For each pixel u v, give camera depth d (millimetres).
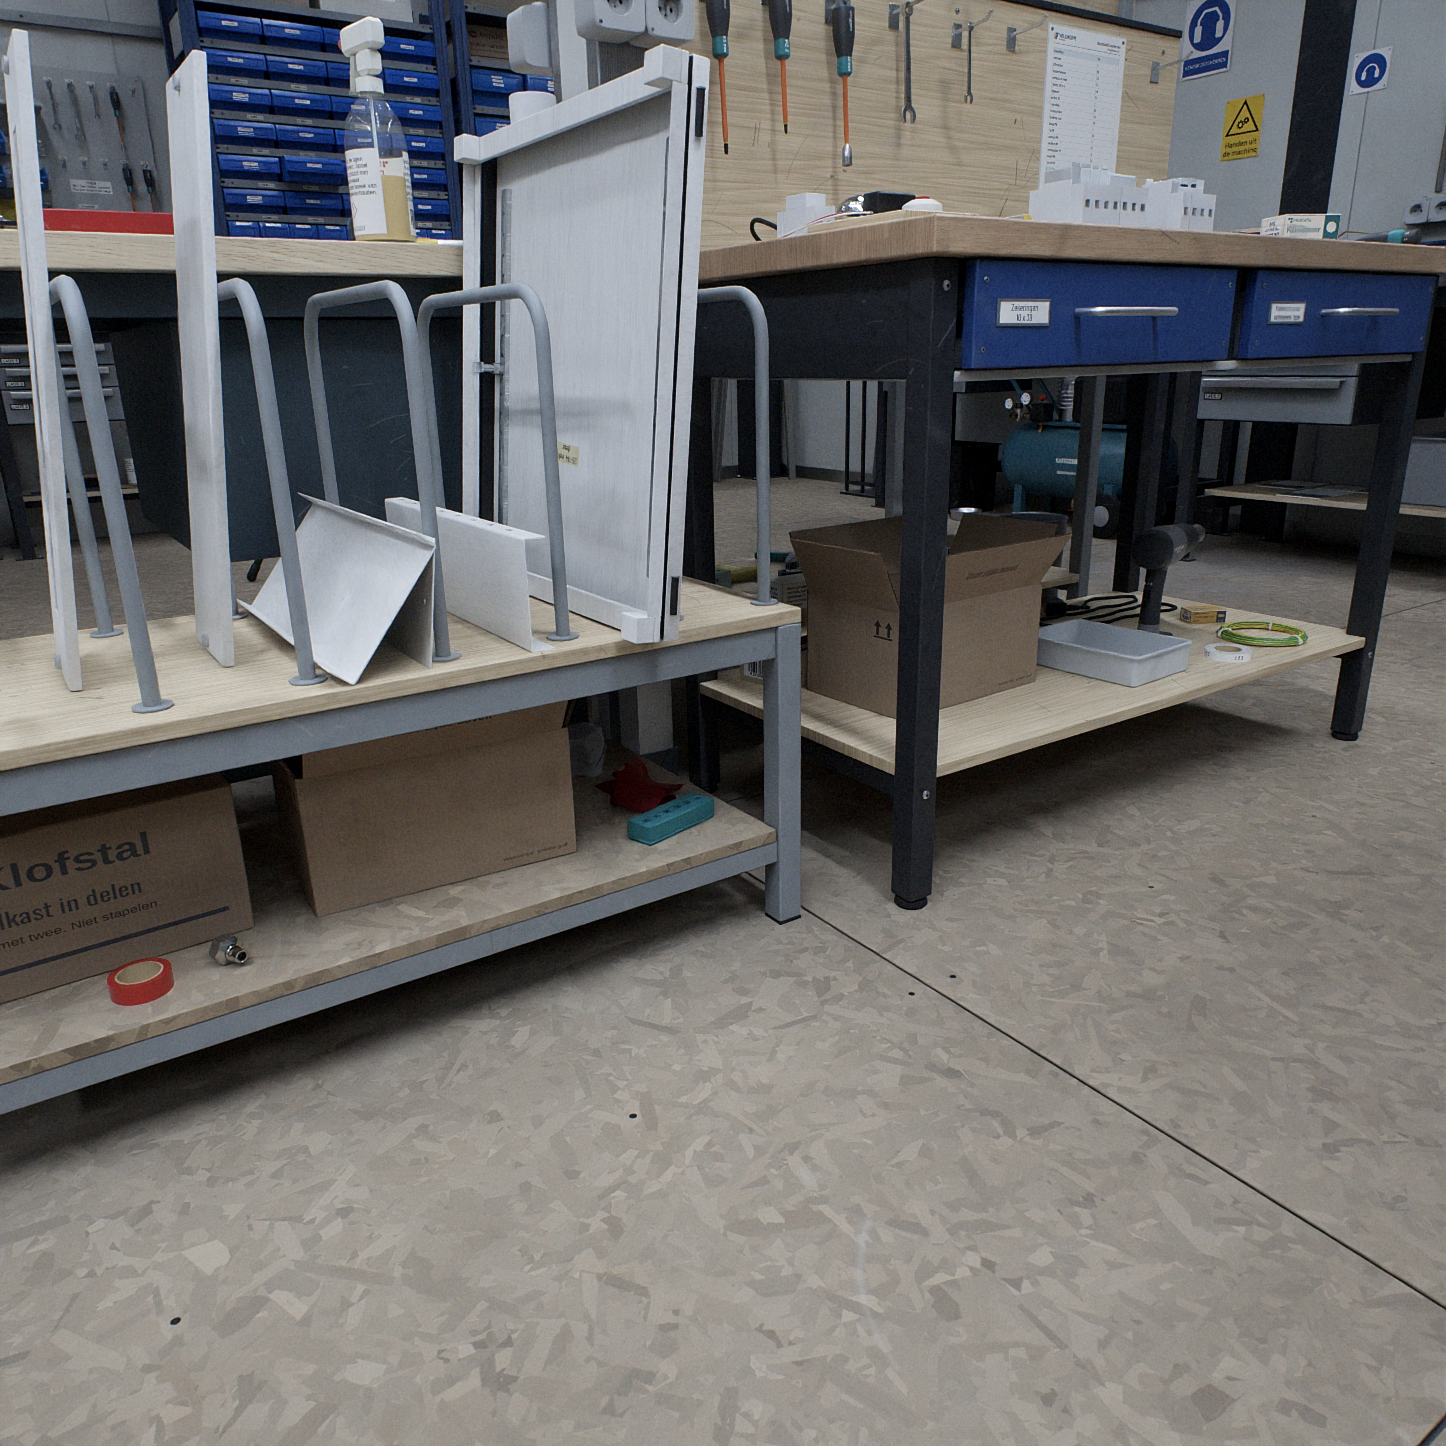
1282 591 3299
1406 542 3828
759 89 1654
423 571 1100
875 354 1330
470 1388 806
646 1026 1235
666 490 1133
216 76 4299
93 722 961
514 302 1441
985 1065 1155
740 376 1564
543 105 1522
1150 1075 1133
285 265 1372
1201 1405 780
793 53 1671
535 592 1402
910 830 1437
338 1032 1237
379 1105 1114
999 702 1678
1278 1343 827
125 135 4540
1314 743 2053
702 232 1661
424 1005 1285
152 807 1096
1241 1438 756
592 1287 891
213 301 1033
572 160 1278
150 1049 1031
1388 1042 1177
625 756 1673
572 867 1314
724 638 1283
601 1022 1244
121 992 1046
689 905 1503
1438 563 3654
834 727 1583
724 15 1543
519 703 1155
